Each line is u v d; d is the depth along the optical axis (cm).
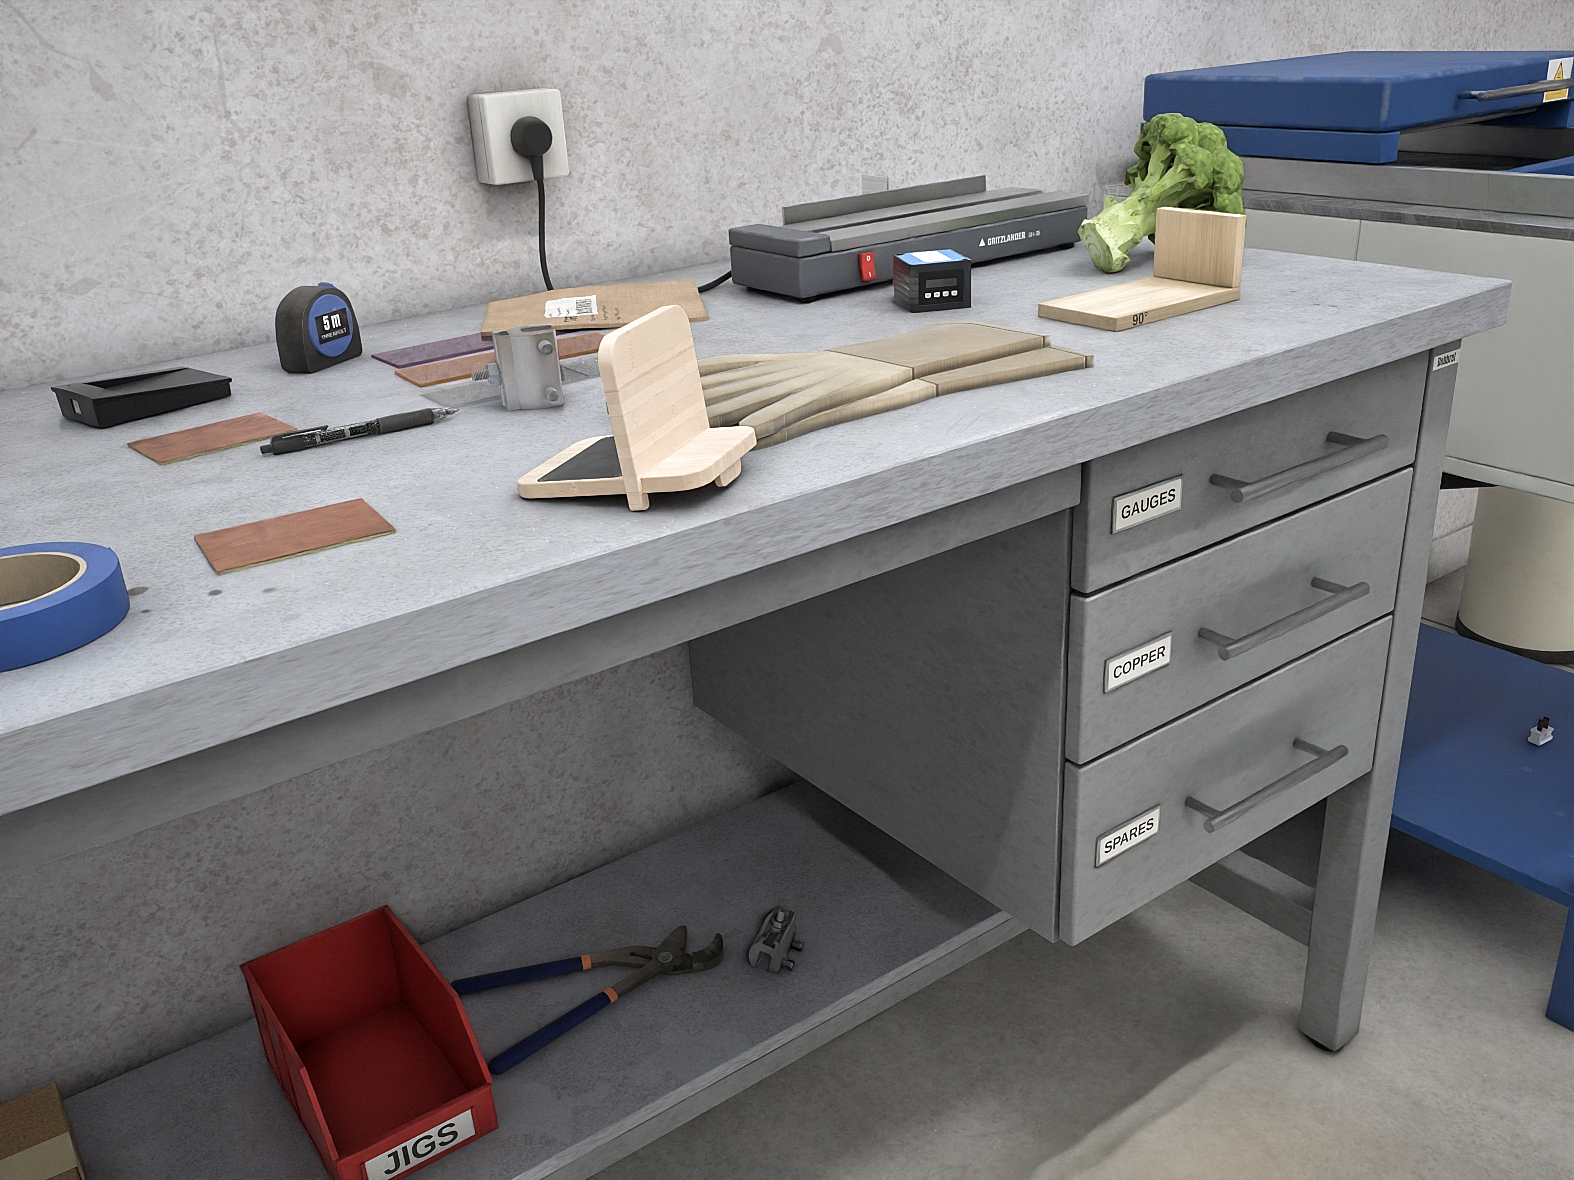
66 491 89.9
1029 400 97.0
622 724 168.5
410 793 153.7
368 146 129.9
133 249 120.6
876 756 135.6
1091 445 96.1
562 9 137.1
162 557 77.6
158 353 124.4
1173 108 175.0
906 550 93.2
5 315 116.3
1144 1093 155.9
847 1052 164.6
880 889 161.4
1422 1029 162.7
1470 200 148.3
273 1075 138.3
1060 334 114.6
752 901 160.6
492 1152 127.3
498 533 78.1
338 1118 131.8
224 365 121.2
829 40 156.7
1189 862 126.5
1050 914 119.9
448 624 70.4
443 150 134.3
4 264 115.2
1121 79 186.0
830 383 97.3
